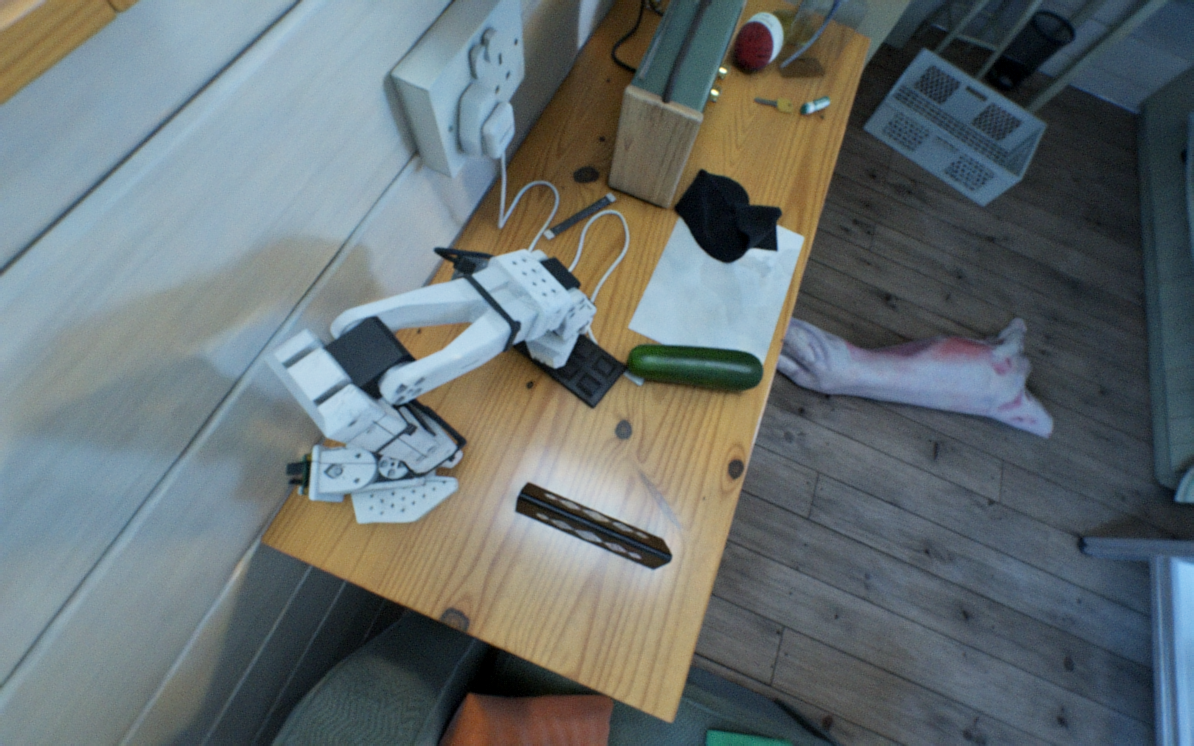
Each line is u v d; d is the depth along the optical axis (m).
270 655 0.516
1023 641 1.260
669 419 0.488
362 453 0.364
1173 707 1.049
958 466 1.409
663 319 0.526
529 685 0.702
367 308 0.227
